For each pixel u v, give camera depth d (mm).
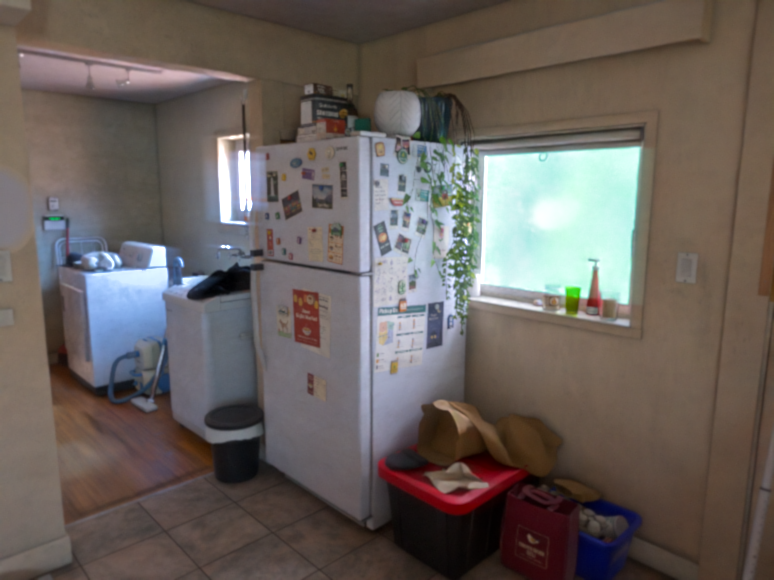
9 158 1987
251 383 3375
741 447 1985
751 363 1934
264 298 2763
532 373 2600
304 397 2602
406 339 2464
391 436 2473
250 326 3322
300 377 2608
